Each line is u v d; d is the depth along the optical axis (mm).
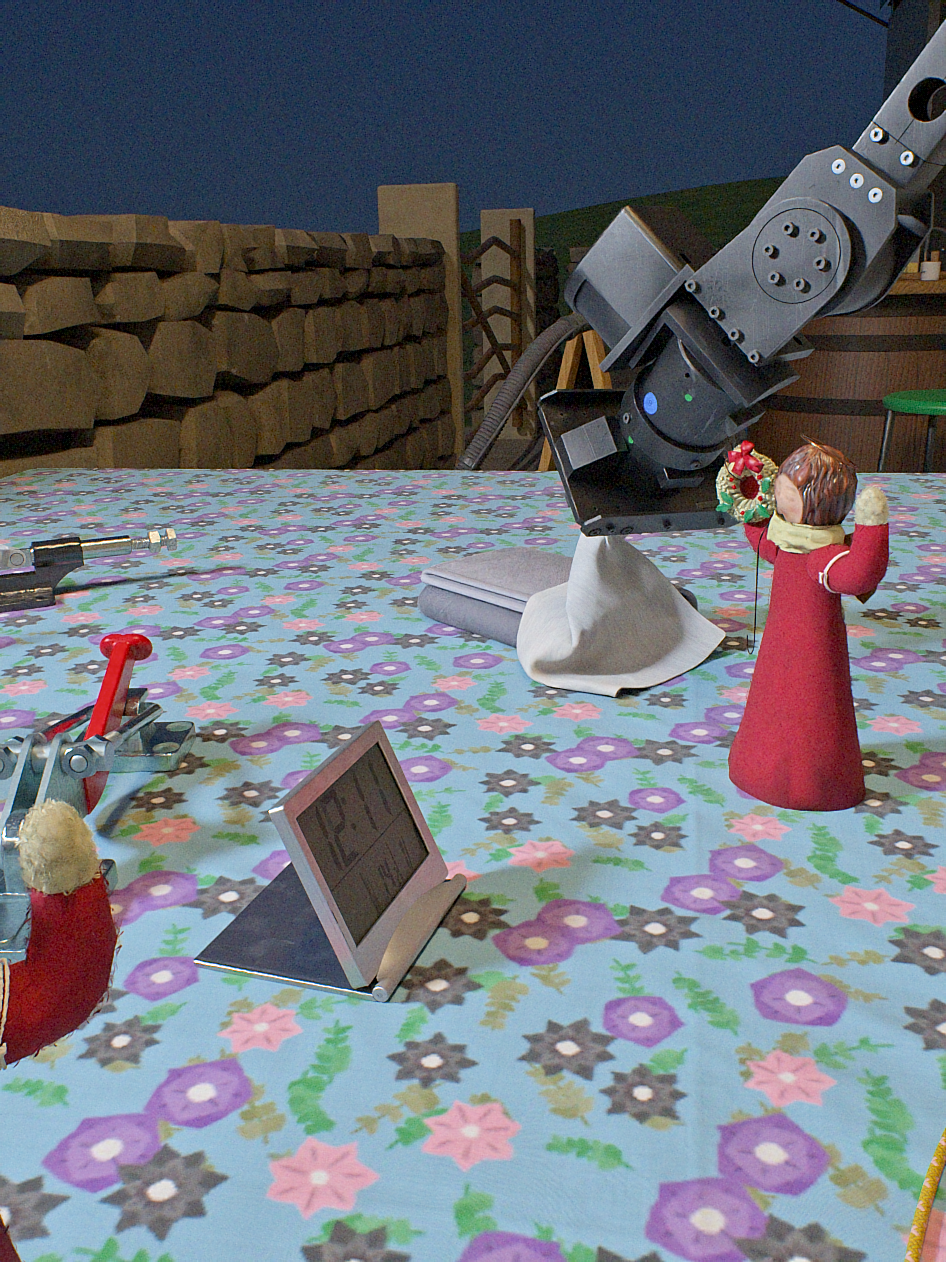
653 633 753
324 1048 386
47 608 906
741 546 1045
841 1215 313
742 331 573
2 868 469
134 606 905
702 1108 354
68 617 881
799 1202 318
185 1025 399
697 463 643
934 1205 316
